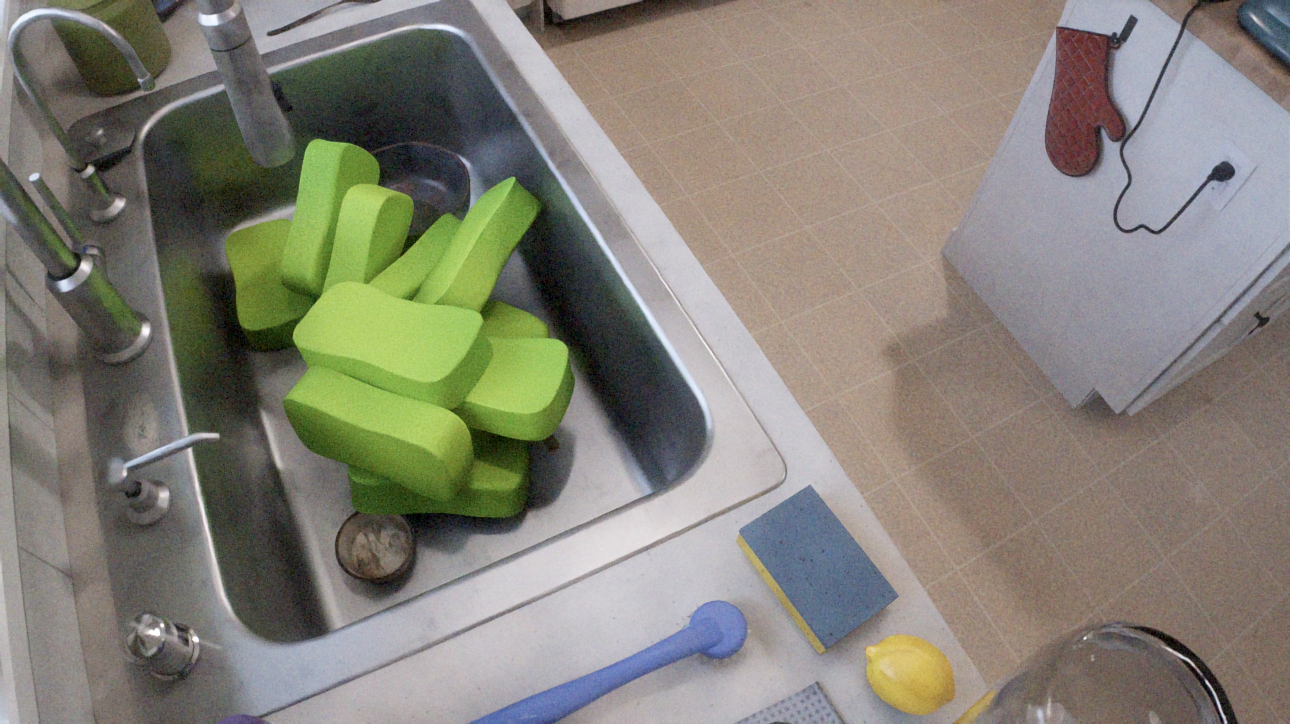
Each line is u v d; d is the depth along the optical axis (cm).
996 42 250.5
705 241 198.3
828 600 56.1
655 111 225.2
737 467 64.8
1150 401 157.9
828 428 170.0
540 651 57.0
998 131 224.5
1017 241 170.7
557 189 83.9
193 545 60.6
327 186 88.6
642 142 217.9
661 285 74.8
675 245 77.9
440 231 94.8
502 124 94.6
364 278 88.7
